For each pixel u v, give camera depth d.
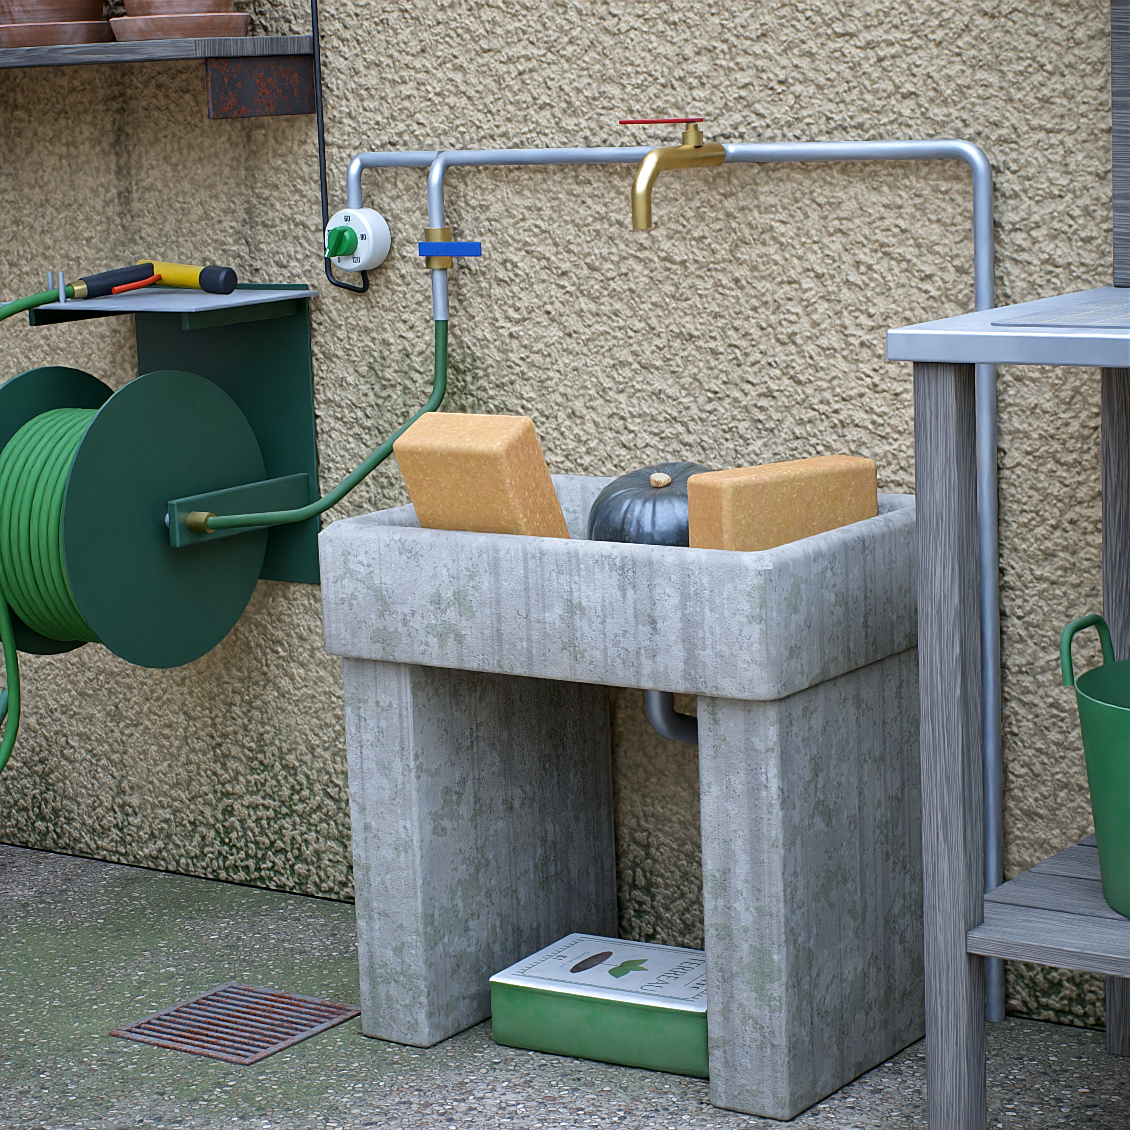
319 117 3.688
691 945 3.585
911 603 3.156
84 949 3.739
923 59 3.205
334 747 3.867
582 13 3.450
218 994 3.526
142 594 3.614
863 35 3.242
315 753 3.890
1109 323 2.660
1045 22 3.116
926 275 3.248
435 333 3.608
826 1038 3.082
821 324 3.335
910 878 3.217
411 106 3.625
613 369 3.511
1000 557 3.247
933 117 3.211
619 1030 3.201
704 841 3.028
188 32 3.570
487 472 3.093
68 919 3.877
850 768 3.087
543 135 3.514
